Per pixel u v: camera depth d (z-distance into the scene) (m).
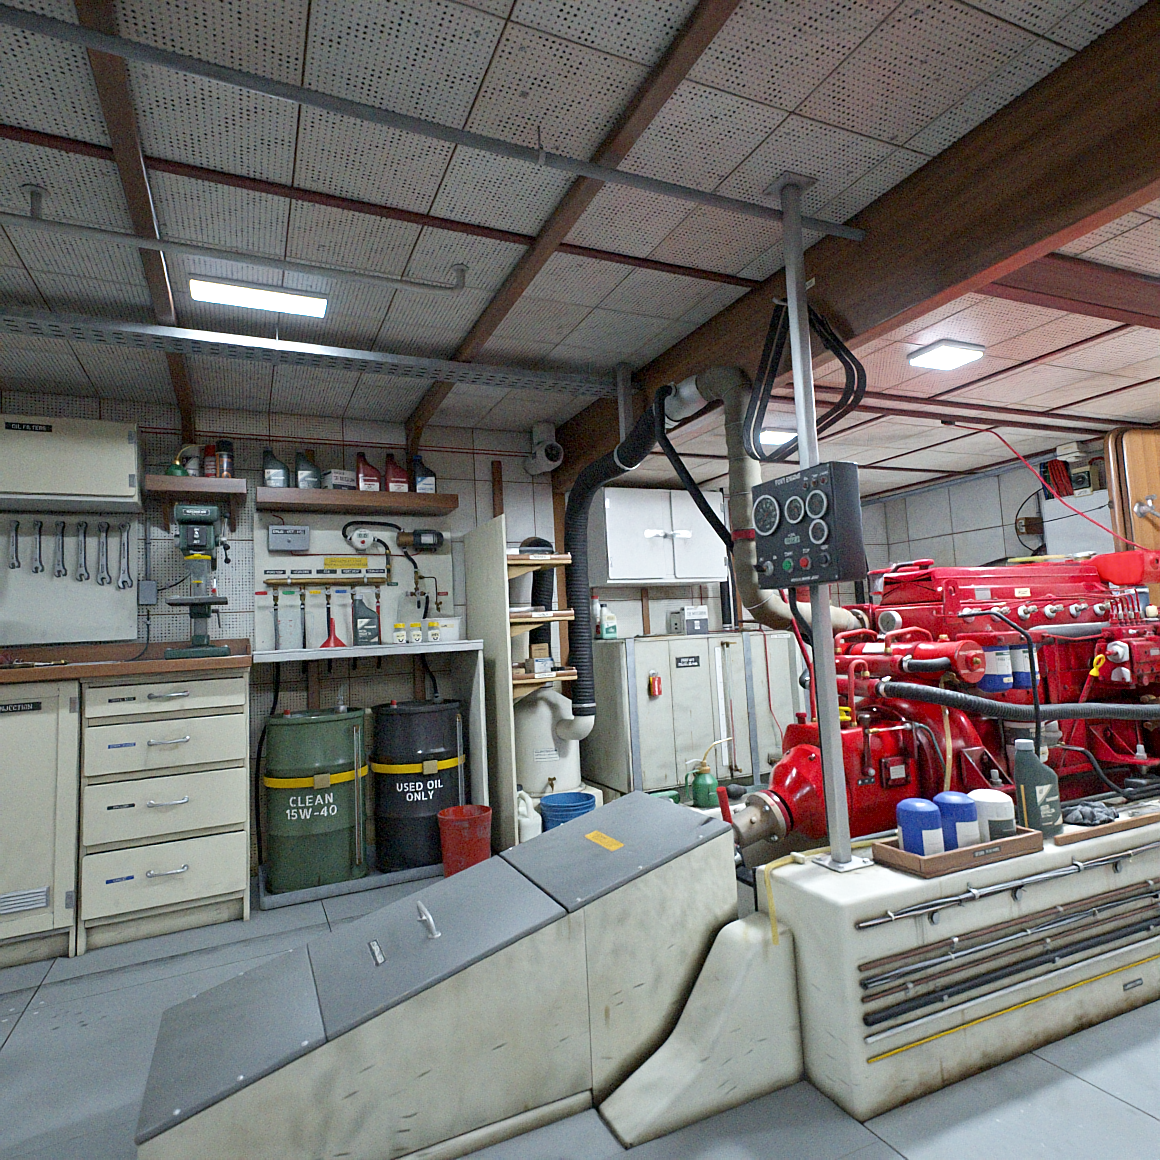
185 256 1.923
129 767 2.395
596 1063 1.445
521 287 2.087
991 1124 1.343
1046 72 1.442
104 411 2.933
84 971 2.196
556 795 3.127
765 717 3.501
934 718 2.014
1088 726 2.241
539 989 1.411
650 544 3.582
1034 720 1.908
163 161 1.547
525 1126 1.371
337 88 1.375
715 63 1.360
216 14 1.213
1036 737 1.858
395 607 3.311
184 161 1.560
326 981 1.436
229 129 1.471
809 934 1.465
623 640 3.226
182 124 1.453
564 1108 1.405
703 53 1.336
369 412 3.259
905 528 4.553
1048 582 2.348
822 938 1.433
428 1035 1.319
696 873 1.581
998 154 1.536
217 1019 1.412
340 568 3.225
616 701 3.254
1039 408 2.758
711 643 3.413
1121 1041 1.584
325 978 1.449
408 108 1.432
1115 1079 1.460
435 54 1.307
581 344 2.615
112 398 2.942
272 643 3.083
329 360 2.439
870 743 1.941
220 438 3.098
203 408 3.083
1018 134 1.499
